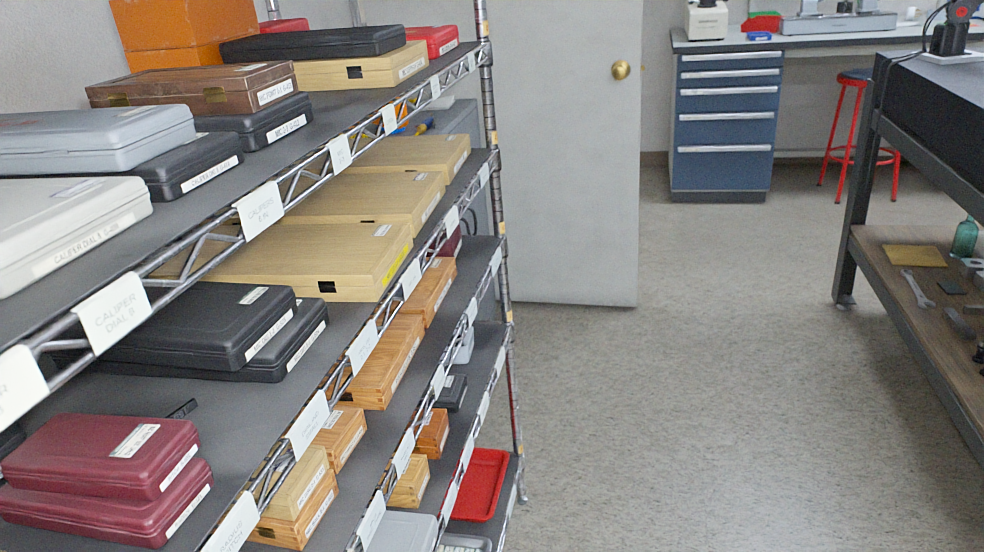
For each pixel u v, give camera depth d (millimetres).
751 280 2810
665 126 4169
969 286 1965
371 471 810
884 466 1800
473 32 2314
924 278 2031
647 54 3993
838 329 2420
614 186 2448
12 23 1083
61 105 1180
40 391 333
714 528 1663
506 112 2419
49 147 487
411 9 2330
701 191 3604
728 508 1717
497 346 1451
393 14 2354
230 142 574
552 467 1907
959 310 1853
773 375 2207
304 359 682
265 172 560
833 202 3504
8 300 370
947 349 1694
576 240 2589
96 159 485
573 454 1948
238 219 983
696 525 1677
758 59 3217
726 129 3404
